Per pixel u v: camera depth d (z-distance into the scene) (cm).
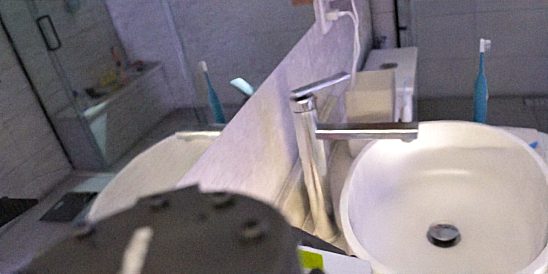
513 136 68.3
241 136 59.9
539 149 83.9
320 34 97.9
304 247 22.5
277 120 72.7
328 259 21.9
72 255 8.2
